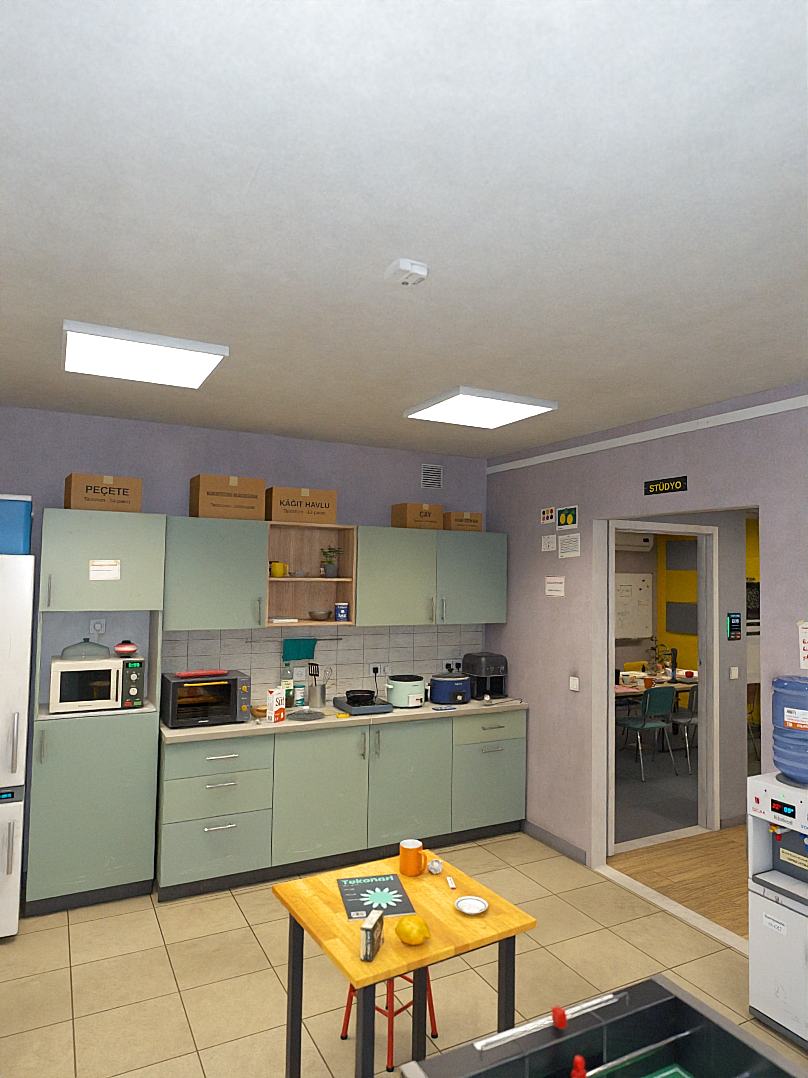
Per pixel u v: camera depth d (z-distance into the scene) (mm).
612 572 4501
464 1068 1289
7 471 3878
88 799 3608
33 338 2729
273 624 4246
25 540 3445
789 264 1978
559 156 1486
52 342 2774
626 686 6579
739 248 1887
